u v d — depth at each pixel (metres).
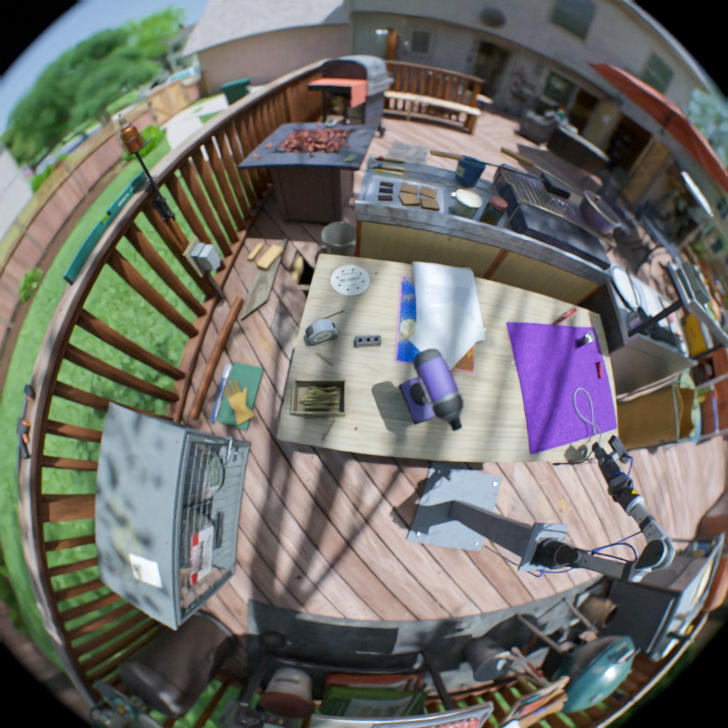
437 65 3.378
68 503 0.467
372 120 2.180
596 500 1.193
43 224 2.524
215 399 1.427
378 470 1.326
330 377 0.692
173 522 0.615
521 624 0.889
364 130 1.458
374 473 1.321
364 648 0.901
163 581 0.517
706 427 1.142
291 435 0.637
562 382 0.693
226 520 1.152
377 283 0.799
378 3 1.720
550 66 2.161
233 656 0.797
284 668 0.688
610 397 0.674
